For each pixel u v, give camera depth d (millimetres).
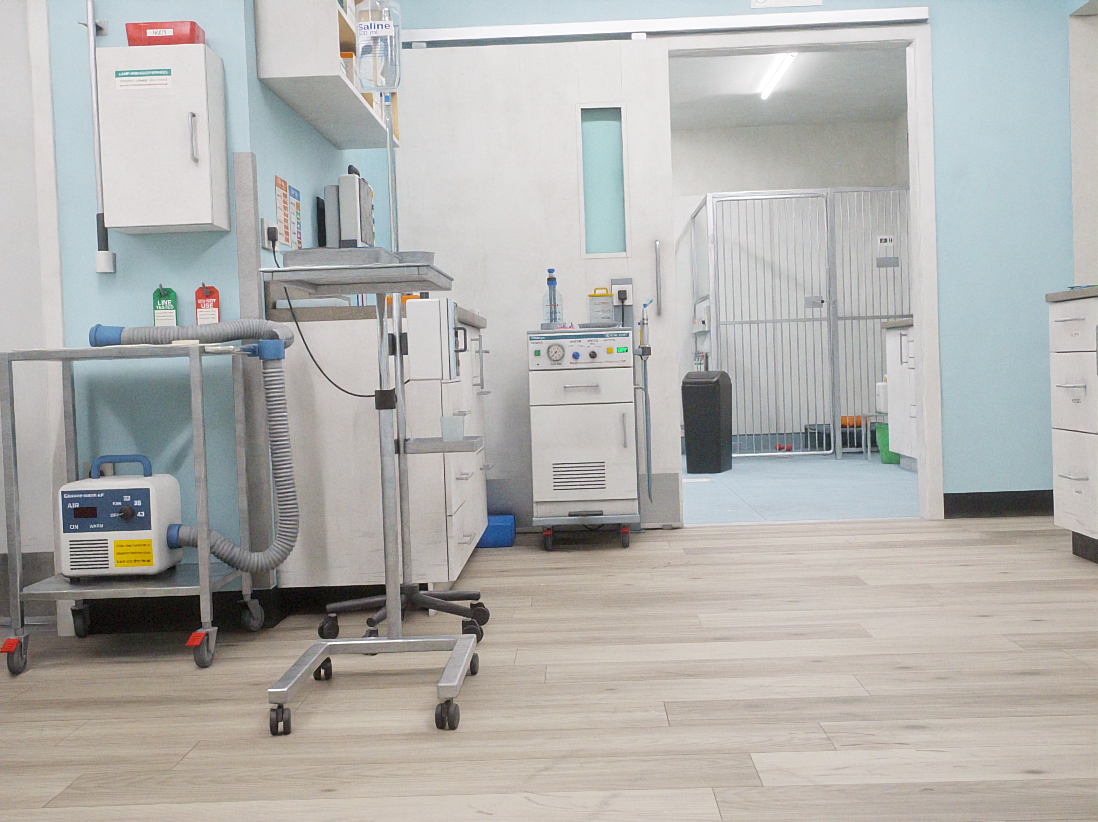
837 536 5084
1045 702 2609
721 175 10049
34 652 3457
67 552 3336
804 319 8753
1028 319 5471
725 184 10050
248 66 3640
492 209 5455
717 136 10041
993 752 2298
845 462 8545
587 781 2216
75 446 3600
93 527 3332
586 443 4902
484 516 4876
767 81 8425
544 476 4910
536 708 2698
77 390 3661
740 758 2313
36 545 3825
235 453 3655
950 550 4627
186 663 3251
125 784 2298
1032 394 5480
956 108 5452
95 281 3650
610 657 3139
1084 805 2020
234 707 2801
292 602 3923
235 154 3628
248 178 3629
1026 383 5479
